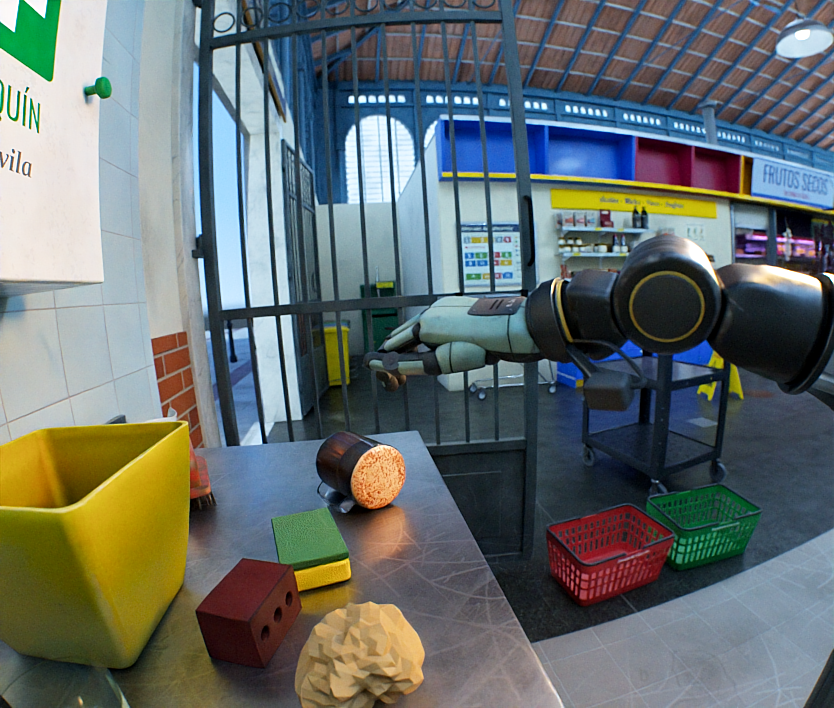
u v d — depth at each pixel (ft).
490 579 1.209
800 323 0.627
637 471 7.845
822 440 7.741
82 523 0.673
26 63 0.932
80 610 0.711
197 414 4.489
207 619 0.874
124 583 0.804
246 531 1.545
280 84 11.059
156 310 3.732
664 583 4.571
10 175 0.950
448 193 14.625
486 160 4.516
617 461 8.435
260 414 5.006
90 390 2.114
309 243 14.932
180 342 4.167
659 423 6.328
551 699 0.754
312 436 11.510
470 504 5.211
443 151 13.601
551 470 8.377
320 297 16.351
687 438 7.641
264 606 0.920
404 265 25.017
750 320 0.677
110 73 2.199
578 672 3.493
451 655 0.919
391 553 1.387
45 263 1.151
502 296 4.658
